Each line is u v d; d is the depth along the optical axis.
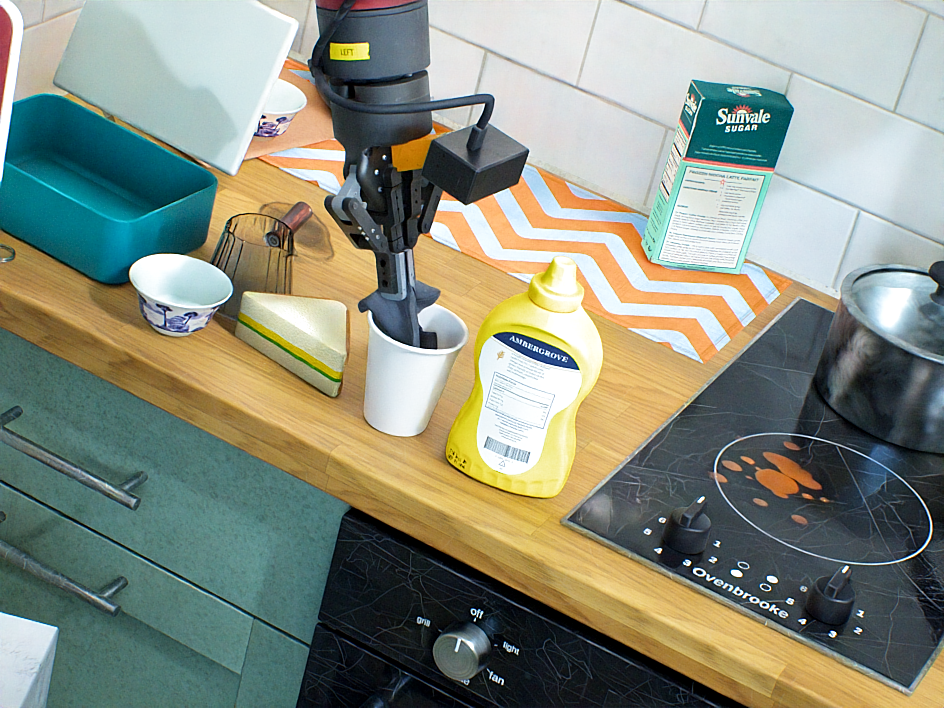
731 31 2.202
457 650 1.799
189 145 2.045
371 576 1.843
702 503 1.804
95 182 2.100
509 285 2.117
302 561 1.900
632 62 2.261
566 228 2.237
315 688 1.913
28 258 1.969
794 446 1.975
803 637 1.743
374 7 1.730
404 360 1.814
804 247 2.246
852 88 2.166
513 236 2.198
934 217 2.173
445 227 2.183
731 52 2.209
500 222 2.217
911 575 1.846
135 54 2.068
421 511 1.800
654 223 2.207
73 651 2.071
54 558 2.030
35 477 2.006
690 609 1.750
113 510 1.978
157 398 1.884
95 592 1.970
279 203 2.151
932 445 2.010
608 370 2.026
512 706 1.824
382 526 1.835
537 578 1.772
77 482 1.985
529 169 2.329
